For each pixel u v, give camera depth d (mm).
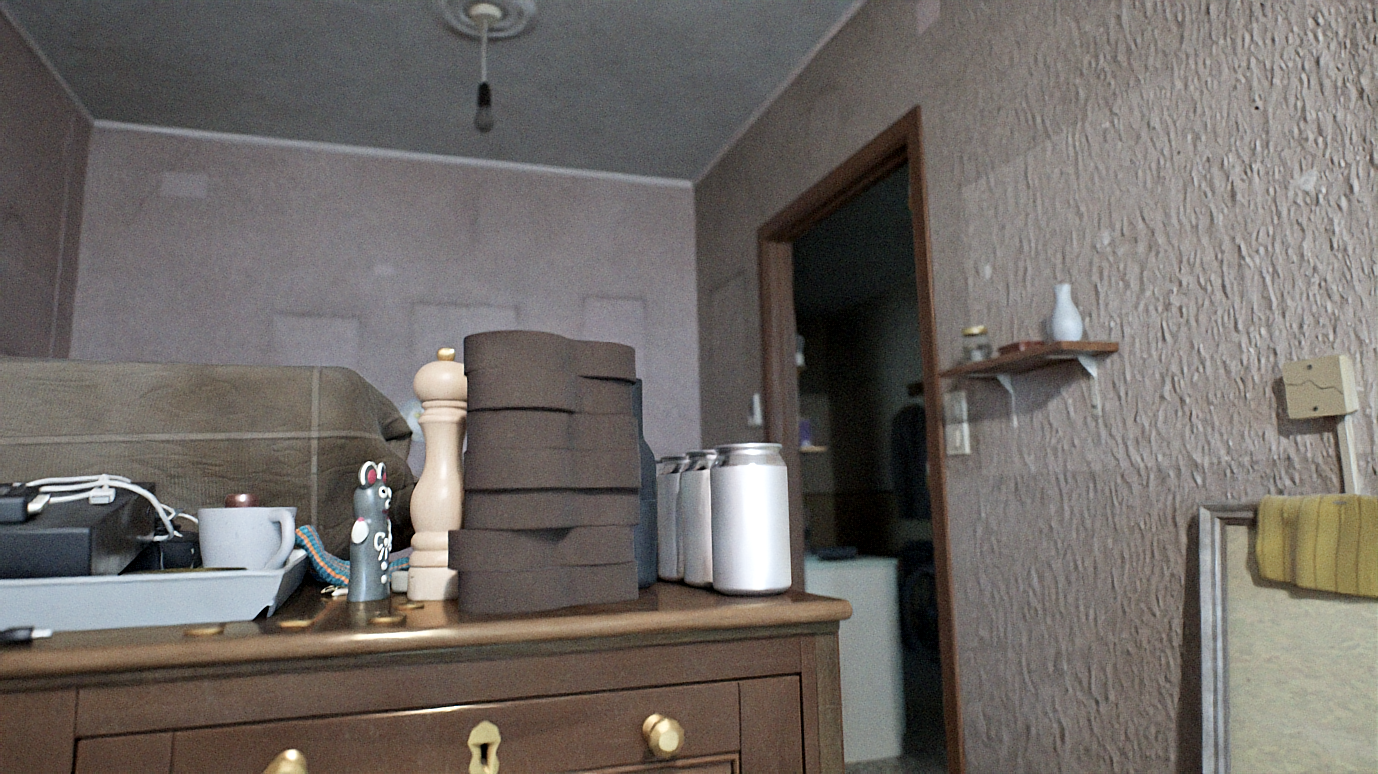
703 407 4119
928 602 5504
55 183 3196
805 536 3451
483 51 2793
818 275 6168
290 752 544
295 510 791
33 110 2989
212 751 533
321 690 557
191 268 3570
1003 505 2075
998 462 2096
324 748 552
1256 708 1389
